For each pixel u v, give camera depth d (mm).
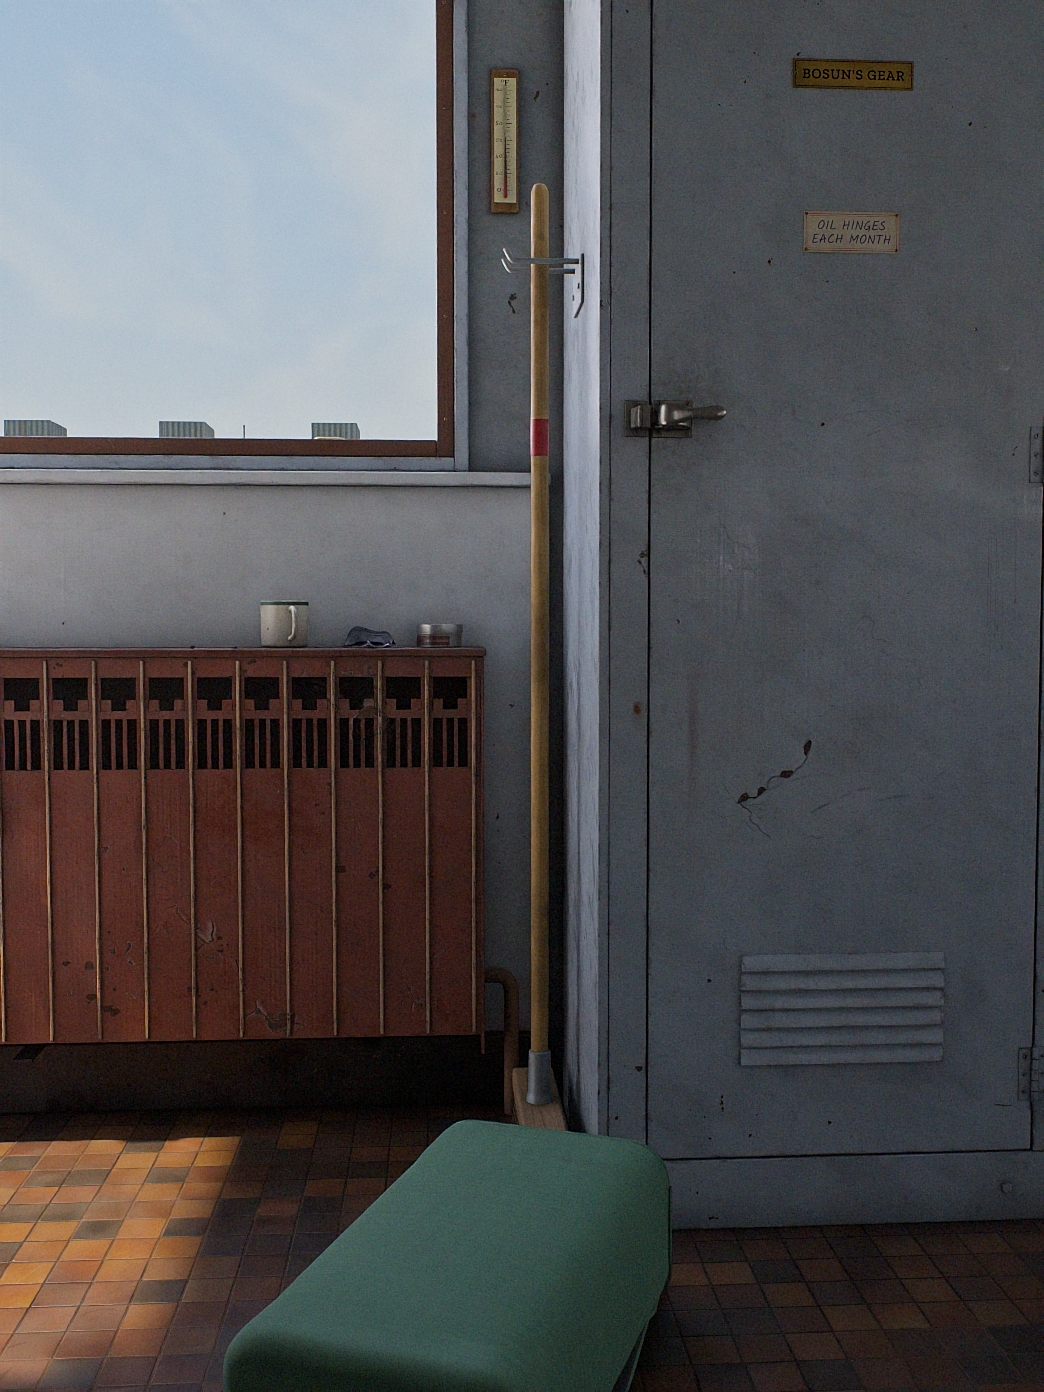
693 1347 1443
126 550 2112
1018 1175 1747
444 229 2119
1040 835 1725
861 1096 1728
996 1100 1740
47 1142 2012
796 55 1654
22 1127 2071
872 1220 1737
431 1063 2167
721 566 1680
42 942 1993
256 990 2018
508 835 2174
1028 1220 1749
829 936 1714
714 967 1706
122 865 1995
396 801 2017
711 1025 1710
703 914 1702
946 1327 1484
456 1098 2173
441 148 2112
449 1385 1072
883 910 1717
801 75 1654
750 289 1665
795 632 1691
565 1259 1252
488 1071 2174
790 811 1702
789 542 1684
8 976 1993
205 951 2010
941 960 1720
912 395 1685
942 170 1673
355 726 2144
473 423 2144
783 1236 1704
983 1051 1735
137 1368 1403
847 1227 1729
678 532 1675
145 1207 1789
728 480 1675
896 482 1689
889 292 1676
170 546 2116
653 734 1686
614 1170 1437
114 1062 2134
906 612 1699
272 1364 1123
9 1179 1878
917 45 1663
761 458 1677
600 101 1641
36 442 2095
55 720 2113
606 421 1662
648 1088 1710
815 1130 1726
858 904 1714
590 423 1751
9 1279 1593
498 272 2134
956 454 1692
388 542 2138
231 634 2129
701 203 1655
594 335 1703
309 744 2141
